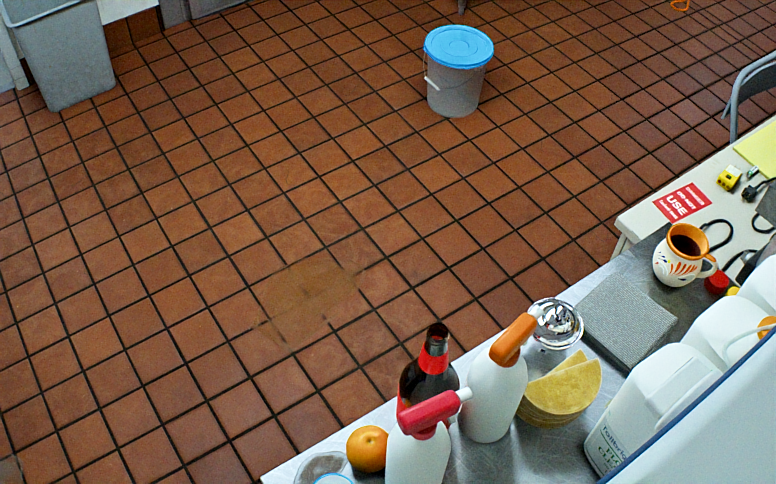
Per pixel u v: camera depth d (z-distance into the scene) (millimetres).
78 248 2376
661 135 2813
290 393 2057
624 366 1117
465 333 2201
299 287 2295
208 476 1885
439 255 2393
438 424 851
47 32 2528
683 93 3002
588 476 1004
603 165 2688
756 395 307
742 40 3320
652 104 2939
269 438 1965
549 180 2627
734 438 294
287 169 2631
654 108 2923
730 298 907
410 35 3191
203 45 3124
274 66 3025
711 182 1621
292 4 3344
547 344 1077
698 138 2814
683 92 3006
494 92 2945
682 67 3128
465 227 2473
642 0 3493
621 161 2708
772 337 339
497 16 3317
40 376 2054
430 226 2471
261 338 2172
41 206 2495
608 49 3184
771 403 305
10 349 2108
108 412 1992
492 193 2577
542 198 2568
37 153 2675
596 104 2921
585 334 1156
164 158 2659
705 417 302
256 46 3119
